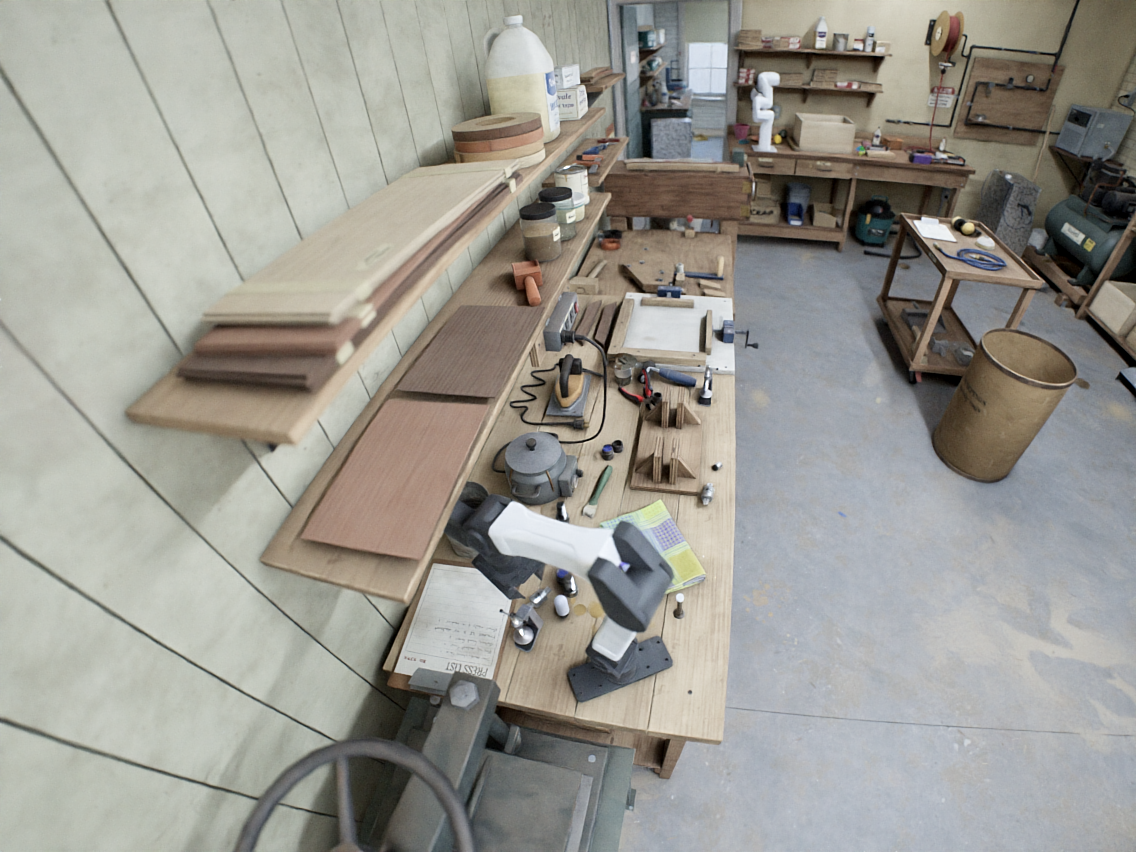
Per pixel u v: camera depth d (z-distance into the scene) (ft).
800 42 11.690
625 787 2.787
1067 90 10.461
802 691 5.301
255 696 2.124
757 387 9.369
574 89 4.101
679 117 17.783
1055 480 6.967
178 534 1.727
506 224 4.821
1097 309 9.744
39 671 1.204
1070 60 9.978
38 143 1.094
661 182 8.005
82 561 1.351
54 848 1.188
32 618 1.193
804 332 10.617
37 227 1.136
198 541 1.823
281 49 1.881
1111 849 3.531
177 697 1.700
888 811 4.222
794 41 11.384
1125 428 7.591
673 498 3.980
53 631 1.252
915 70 11.359
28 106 1.047
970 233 8.414
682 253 7.727
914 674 5.216
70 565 1.312
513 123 2.889
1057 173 11.942
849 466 7.730
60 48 1.087
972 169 10.836
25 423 1.168
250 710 2.088
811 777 4.598
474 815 2.350
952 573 6.097
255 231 1.962
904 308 9.846
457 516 2.576
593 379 5.186
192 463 1.783
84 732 1.327
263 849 2.104
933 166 11.063
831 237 13.289
